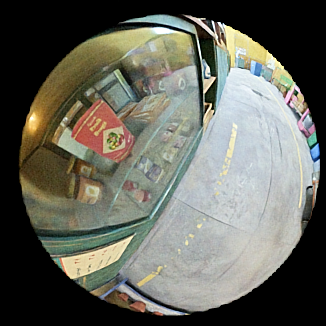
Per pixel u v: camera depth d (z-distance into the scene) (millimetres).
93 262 91
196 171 700
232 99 919
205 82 379
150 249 529
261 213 378
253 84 1010
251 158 576
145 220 377
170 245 514
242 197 502
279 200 322
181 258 438
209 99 664
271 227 267
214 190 601
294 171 284
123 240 229
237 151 646
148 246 545
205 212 558
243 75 1367
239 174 575
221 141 730
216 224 494
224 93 1022
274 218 287
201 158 729
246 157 598
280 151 445
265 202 395
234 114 801
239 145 657
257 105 743
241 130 701
